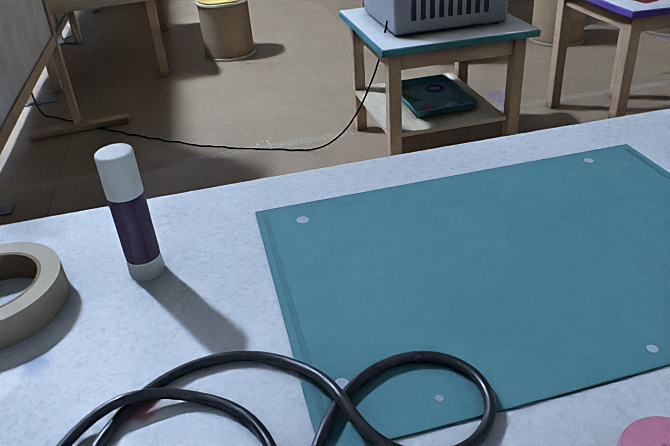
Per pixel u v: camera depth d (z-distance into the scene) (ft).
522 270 1.564
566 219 1.744
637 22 6.251
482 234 1.710
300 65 10.271
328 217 1.837
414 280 1.561
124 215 1.528
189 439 1.200
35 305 1.474
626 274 1.521
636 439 0.970
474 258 1.620
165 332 1.468
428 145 7.455
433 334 1.393
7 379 1.366
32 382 1.354
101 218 1.934
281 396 1.279
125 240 1.572
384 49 5.887
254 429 1.187
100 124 8.583
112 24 13.632
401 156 2.149
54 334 1.486
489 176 1.978
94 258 1.750
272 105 8.864
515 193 1.880
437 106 7.011
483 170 2.014
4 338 1.440
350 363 1.336
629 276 1.514
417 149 7.384
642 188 1.856
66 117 9.068
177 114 8.834
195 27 12.836
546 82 8.941
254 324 1.472
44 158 7.912
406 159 2.128
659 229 1.671
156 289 1.610
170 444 1.193
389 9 6.120
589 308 1.428
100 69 10.906
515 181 1.941
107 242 1.815
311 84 9.476
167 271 1.674
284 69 10.156
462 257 1.628
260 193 1.998
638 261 1.561
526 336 1.367
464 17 6.196
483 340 1.366
